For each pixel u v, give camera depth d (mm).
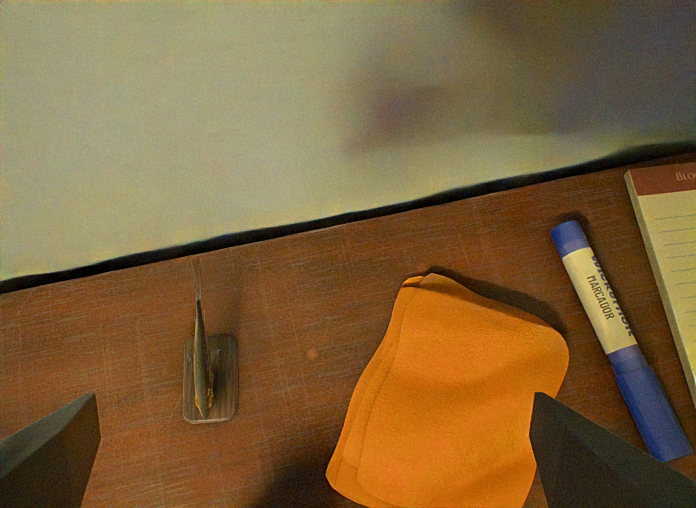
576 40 297
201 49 243
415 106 315
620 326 350
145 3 217
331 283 371
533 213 390
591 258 364
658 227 381
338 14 243
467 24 267
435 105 319
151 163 307
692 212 385
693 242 379
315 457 338
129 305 362
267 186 355
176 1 219
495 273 377
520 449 322
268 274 371
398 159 362
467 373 329
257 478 334
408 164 371
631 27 298
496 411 315
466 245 382
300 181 359
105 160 296
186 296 365
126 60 239
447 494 314
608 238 387
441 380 330
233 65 255
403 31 261
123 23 223
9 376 347
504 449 319
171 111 274
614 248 385
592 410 352
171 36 233
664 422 333
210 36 238
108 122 271
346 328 362
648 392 338
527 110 346
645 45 315
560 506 112
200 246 409
